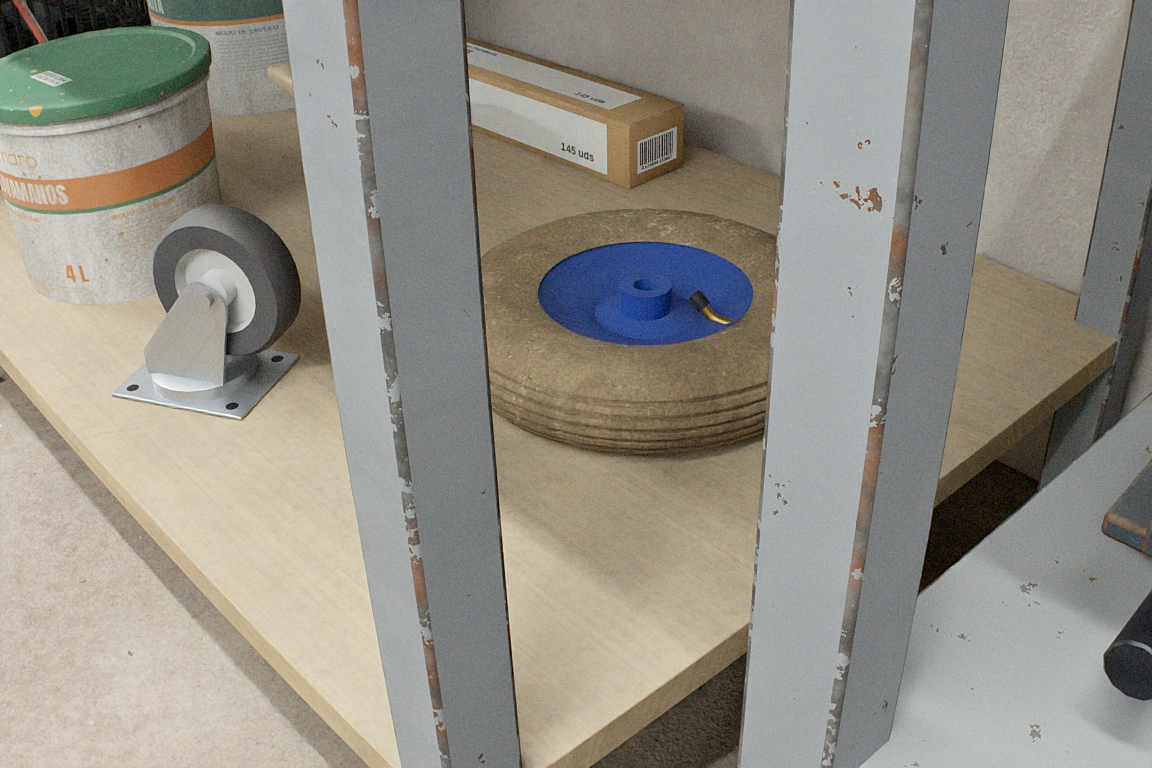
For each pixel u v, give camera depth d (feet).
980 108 0.972
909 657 1.527
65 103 2.670
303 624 2.050
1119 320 2.775
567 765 1.837
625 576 2.150
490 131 3.839
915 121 0.915
